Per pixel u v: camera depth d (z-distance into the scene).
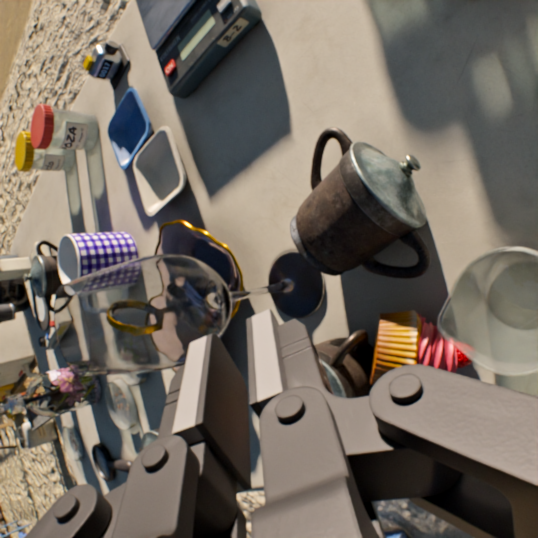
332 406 0.067
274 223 0.410
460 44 0.273
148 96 0.536
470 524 0.051
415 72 0.299
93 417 0.766
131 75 0.562
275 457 0.056
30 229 0.911
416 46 0.295
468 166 0.283
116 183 0.609
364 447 0.057
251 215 0.429
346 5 0.330
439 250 0.304
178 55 0.433
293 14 0.368
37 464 3.831
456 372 0.302
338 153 0.354
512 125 0.258
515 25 0.245
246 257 0.439
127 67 0.568
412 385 0.055
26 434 2.969
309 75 0.365
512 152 0.260
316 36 0.354
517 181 0.261
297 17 0.365
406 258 0.323
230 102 0.434
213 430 0.075
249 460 0.087
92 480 0.830
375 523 0.058
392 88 0.314
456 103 0.282
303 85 0.370
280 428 0.061
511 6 0.244
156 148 0.508
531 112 0.248
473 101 0.273
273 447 0.058
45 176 0.817
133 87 0.560
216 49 0.404
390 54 0.311
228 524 0.068
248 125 0.420
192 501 0.058
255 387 0.075
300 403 0.062
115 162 0.607
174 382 0.097
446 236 0.299
